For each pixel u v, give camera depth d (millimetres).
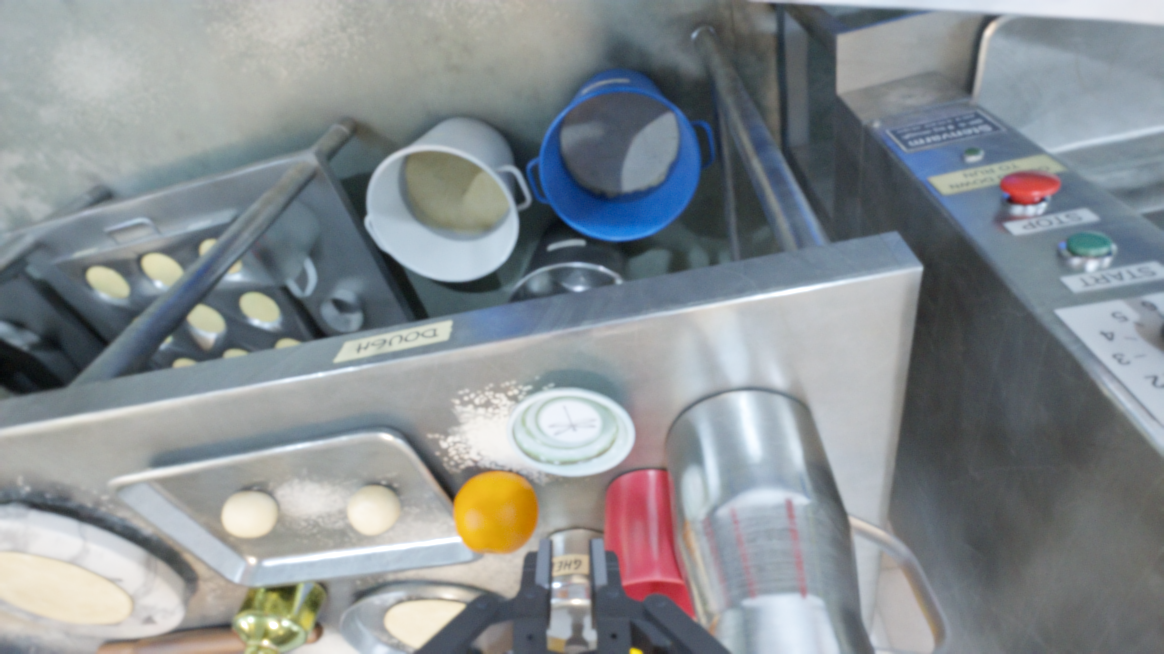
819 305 378
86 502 562
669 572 421
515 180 1253
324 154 1049
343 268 1149
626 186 1141
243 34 1081
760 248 1340
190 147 1228
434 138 1020
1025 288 402
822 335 394
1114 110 731
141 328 651
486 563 608
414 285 1442
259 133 1203
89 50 1108
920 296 575
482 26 1059
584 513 542
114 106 1177
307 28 1070
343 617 657
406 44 1083
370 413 462
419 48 1087
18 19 1075
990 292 439
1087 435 353
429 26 1062
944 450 580
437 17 1051
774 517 346
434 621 688
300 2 1043
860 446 467
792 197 506
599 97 1033
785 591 320
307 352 463
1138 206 719
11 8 1063
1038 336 386
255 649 593
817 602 316
